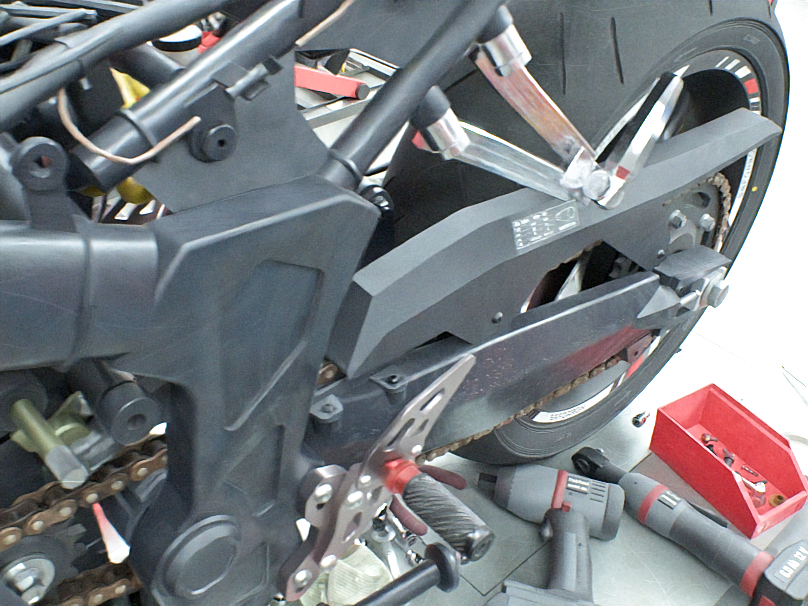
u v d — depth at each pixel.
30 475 0.488
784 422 1.190
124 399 0.445
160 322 0.400
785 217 2.993
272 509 0.542
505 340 0.683
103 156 0.369
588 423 1.078
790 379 1.263
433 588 0.955
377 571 0.907
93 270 0.359
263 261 0.434
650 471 1.107
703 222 0.940
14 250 0.333
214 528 0.500
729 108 0.983
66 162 0.336
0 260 0.329
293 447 0.525
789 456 1.055
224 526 0.506
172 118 0.401
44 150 0.327
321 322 0.484
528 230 0.652
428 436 0.663
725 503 1.042
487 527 0.549
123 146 0.391
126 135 0.392
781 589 0.894
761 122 0.875
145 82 0.418
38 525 0.468
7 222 0.339
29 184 0.330
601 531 0.984
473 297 0.631
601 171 0.616
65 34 0.389
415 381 0.630
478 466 1.103
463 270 0.613
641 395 1.223
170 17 0.398
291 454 0.527
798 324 1.371
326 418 0.576
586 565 0.925
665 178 0.776
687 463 1.080
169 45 0.664
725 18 0.790
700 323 1.362
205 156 0.423
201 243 0.395
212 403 0.453
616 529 0.981
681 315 0.892
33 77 0.338
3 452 0.467
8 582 0.473
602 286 0.794
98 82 0.406
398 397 0.616
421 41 0.490
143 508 0.516
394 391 0.610
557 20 0.737
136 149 0.395
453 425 0.678
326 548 0.576
